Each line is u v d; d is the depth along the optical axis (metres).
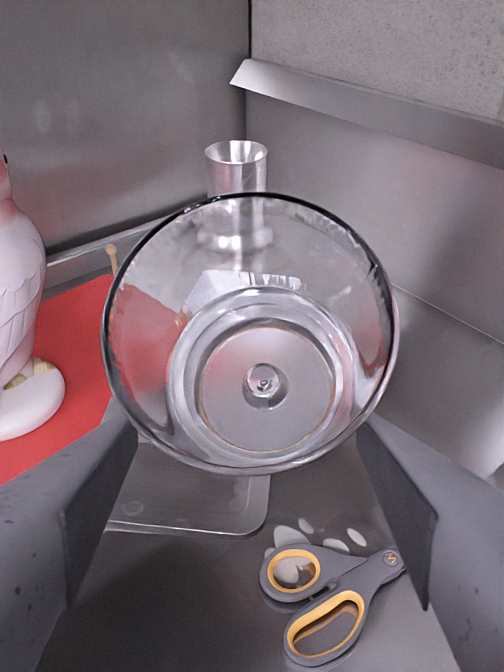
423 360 0.624
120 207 0.810
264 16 0.777
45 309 0.702
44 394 0.550
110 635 0.388
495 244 0.604
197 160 0.858
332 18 0.687
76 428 0.539
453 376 0.602
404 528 0.112
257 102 0.823
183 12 0.725
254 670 0.369
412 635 0.387
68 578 0.100
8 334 0.477
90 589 0.415
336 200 0.773
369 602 0.391
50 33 0.635
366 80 0.683
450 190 0.622
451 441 0.528
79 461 0.119
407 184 0.665
